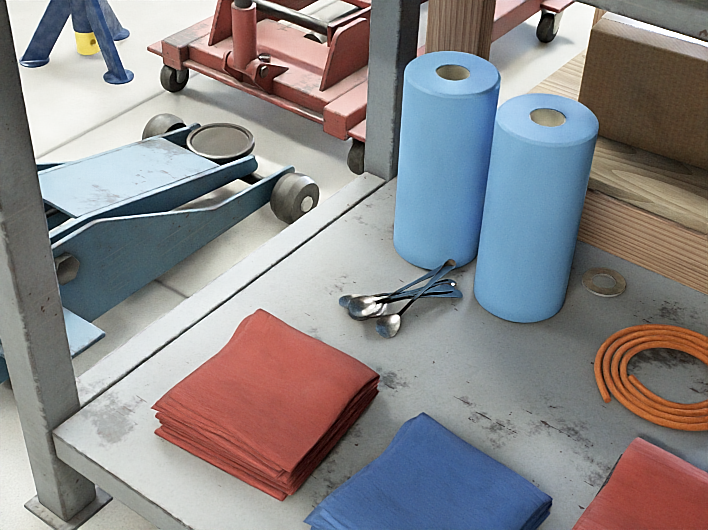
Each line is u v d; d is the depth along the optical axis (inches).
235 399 44.76
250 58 71.81
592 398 48.22
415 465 43.23
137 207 60.11
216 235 65.06
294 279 54.20
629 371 49.69
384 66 57.69
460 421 46.85
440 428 44.17
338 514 41.27
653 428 46.89
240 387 45.38
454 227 53.42
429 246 54.15
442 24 59.05
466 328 51.68
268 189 67.66
